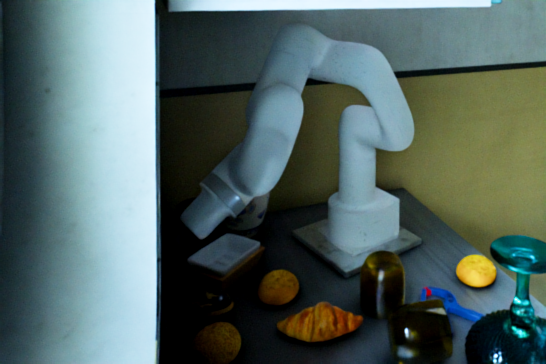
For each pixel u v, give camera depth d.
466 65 1.465
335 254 1.027
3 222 0.345
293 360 0.761
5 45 0.339
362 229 1.046
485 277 0.944
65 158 0.357
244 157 0.756
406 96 1.385
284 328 0.808
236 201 0.775
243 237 1.018
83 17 0.357
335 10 1.285
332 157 1.302
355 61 0.898
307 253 1.052
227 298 0.841
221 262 0.970
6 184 0.344
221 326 0.780
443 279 0.971
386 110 0.943
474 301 0.906
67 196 0.359
